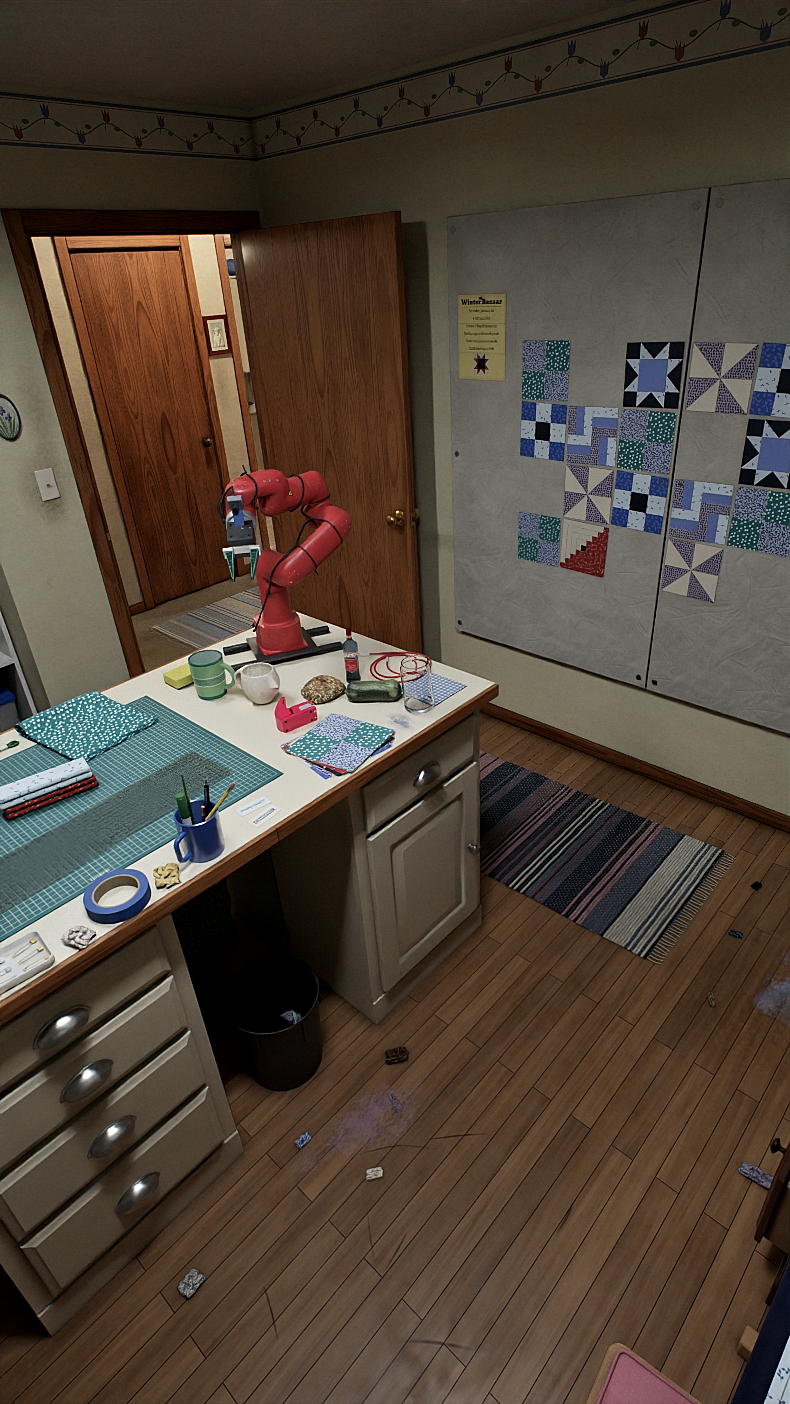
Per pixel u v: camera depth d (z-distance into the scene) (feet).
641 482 8.228
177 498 15.829
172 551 16.136
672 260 7.109
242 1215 5.593
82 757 5.670
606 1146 5.887
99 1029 4.440
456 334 9.050
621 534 8.661
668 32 6.510
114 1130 4.713
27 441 9.190
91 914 4.215
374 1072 6.535
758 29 6.096
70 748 5.788
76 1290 5.040
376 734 5.752
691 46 6.441
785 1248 4.828
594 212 7.406
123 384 14.243
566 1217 5.464
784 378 6.877
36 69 7.520
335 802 5.245
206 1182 5.746
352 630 12.249
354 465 10.606
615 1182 5.655
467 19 6.798
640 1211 5.474
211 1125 5.495
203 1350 4.897
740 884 8.240
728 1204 5.483
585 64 7.044
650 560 8.548
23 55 7.052
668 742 9.578
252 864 7.366
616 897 8.143
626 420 8.053
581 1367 4.722
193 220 9.792
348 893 6.229
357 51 7.574
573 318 7.991
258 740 5.815
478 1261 5.254
